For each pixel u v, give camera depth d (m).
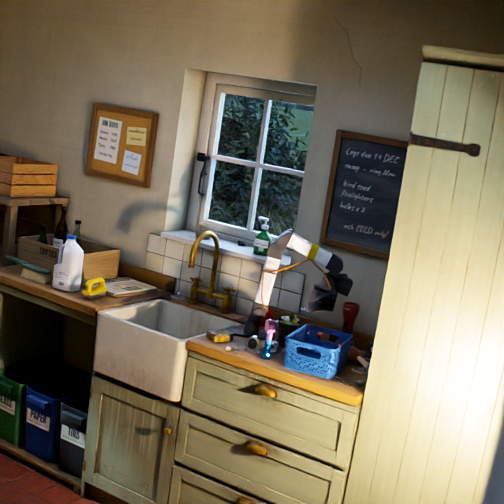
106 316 3.467
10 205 3.960
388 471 2.893
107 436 3.576
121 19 4.045
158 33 3.931
